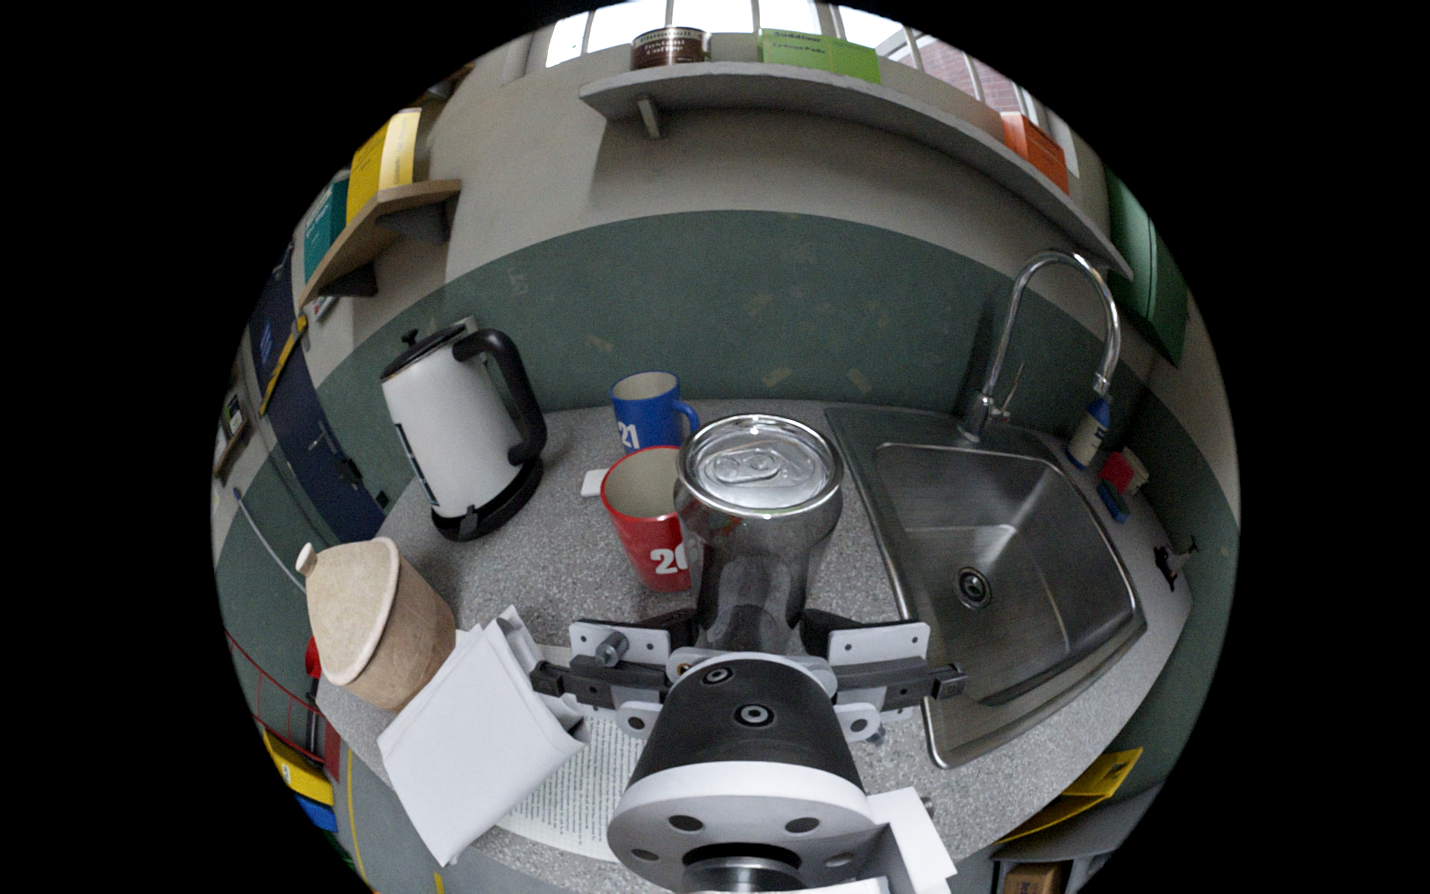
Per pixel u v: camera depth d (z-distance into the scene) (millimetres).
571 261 322
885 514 321
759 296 378
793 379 472
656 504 290
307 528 723
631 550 228
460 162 133
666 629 120
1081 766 89
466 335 231
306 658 487
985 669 337
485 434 278
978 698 310
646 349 434
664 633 116
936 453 417
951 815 120
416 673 156
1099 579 274
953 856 92
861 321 394
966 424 424
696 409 475
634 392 370
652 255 331
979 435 420
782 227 303
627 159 220
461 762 114
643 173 239
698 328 414
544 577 276
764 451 120
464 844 77
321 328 200
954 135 99
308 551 86
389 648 133
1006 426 482
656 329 412
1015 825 87
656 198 270
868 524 315
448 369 214
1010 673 321
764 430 131
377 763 103
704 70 81
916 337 400
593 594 266
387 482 595
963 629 387
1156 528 263
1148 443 312
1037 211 160
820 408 477
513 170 188
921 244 289
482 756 117
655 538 210
